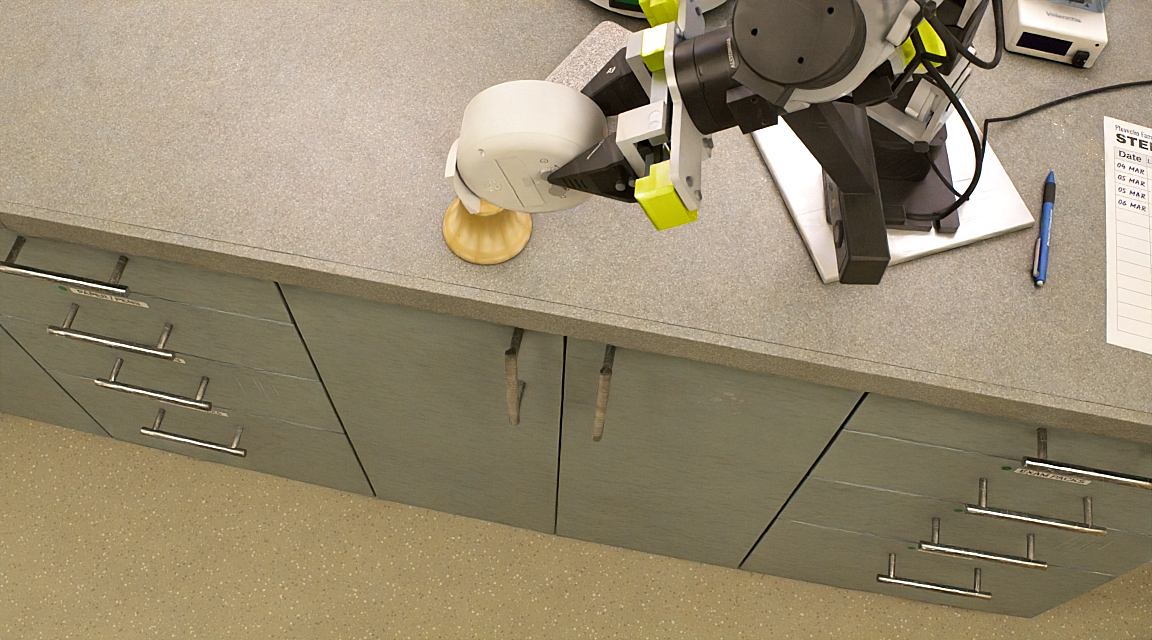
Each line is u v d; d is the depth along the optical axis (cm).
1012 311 90.1
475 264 90.3
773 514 132.7
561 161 58.4
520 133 56.9
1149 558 122.8
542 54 102.1
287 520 170.9
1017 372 87.2
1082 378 87.1
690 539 149.5
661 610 166.2
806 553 145.4
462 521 172.1
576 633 163.9
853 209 60.6
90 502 170.6
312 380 122.1
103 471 173.4
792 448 111.9
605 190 56.9
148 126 96.5
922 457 107.5
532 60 101.7
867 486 118.2
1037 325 89.5
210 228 91.2
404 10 104.4
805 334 88.2
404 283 89.2
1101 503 109.8
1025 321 89.6
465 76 100.4
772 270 91.1
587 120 58.6
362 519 171.5
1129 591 169.3
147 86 98.9
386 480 152.7
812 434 107.5
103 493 171.5
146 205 92.2
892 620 166.3
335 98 98.6
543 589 167.2
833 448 109.8
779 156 95.9
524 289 89.3
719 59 52.4
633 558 170.1
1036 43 102.4
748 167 96.4
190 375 129.2
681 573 169.2
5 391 154.9
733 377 99.0
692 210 52.0
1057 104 101.9
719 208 94.0
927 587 136.1
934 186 93.9
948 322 89.3
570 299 89.0
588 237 92.0
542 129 56.8
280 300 103.4
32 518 168.7
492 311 90.0
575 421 116.8
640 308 88.8
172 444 160.4
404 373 114.1
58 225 91.6
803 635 164.8
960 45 48.4
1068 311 90.3
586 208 93.5
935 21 44.8
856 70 47.6
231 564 166.8
